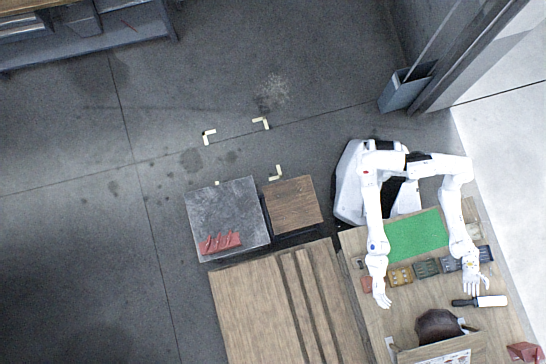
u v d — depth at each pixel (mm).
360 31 4008
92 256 3706
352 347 3161
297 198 3164
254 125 3877
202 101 3906
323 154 3843
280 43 3988
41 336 3616
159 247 3719
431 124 3887
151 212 3761
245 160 3831
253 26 4009
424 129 3880
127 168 3814
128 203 3771
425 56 3581
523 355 2746
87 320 3633
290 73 3948
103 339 3613
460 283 2964
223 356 3596
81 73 3933
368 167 2560
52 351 3600
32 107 3886
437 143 3862
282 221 3140
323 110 3901
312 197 3166
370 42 3993
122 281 3678
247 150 3844
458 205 2780
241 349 3120
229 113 3892
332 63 3964
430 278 2967
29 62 3760
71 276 3682
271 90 3924
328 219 3760
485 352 2789
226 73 3944
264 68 3954
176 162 3825
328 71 3953
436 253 2991
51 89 3910
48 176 3801
